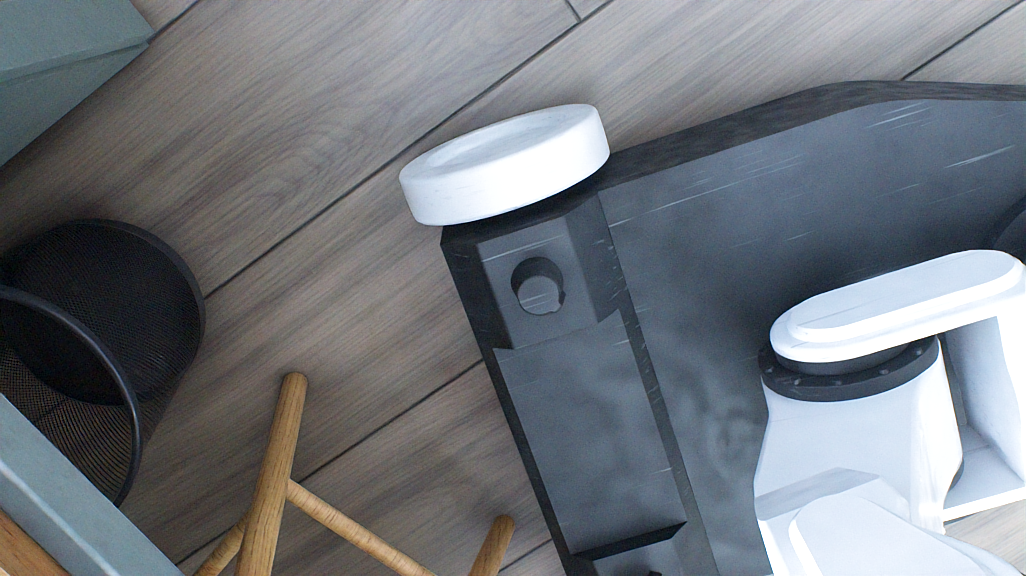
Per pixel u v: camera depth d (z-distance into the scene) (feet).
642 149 3.209
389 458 3.845
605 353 3.011
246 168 3.450
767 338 3.075
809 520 1.869
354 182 3.469
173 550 3.983
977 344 2.670
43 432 3.424
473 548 3.988
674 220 2.943
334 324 3.652
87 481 1.516
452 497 3.907
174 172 3.453
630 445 3.120
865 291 2.686
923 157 2.882
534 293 2.741
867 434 2.337
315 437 3.812
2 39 2.182
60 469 1.481
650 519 3.214
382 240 3.542
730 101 3.379
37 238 3.438
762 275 3.004
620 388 3.052
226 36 3.296
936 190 2.916
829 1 3.269
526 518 3.942
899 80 3.358
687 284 3.013
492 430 3.806
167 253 3.473
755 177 2.900
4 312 3.546
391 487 3.890
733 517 3.296
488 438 3.818
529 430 3.100
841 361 2.518
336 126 3.401
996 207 2.935
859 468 2.226
